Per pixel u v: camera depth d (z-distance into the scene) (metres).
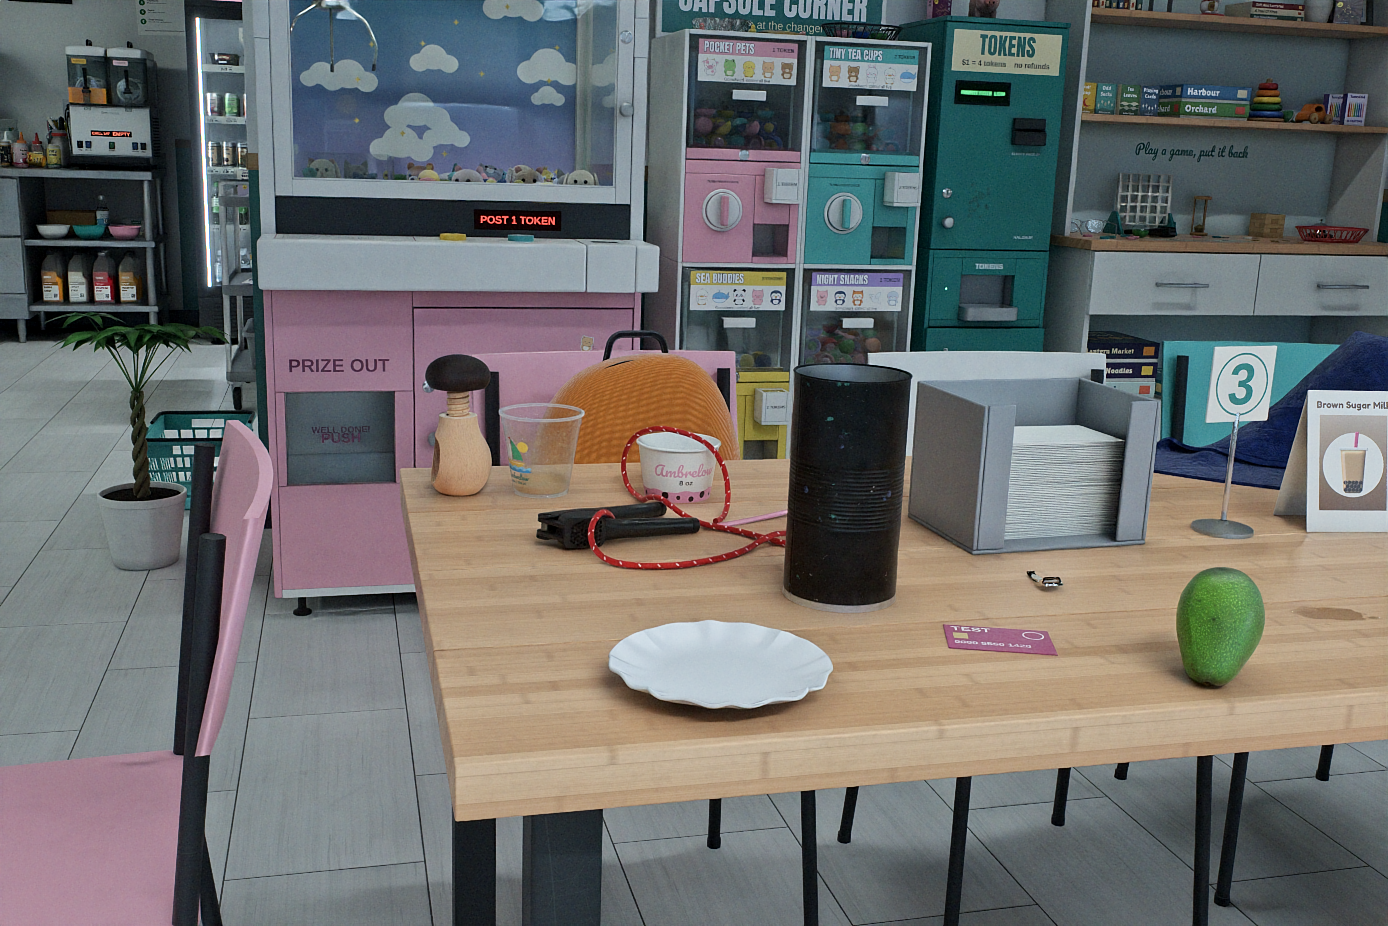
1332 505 1.460
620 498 1.496
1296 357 2.390
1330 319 4.539
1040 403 1.474
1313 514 1.458
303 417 3.362
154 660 2.920
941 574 1.265
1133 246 3.947
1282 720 0.999
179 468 4.395
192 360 6.730
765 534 1.376
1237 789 2.075
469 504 1.449
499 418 1.936
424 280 2.898
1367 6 4.272
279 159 2.939
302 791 2.362
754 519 1.418
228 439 1.428
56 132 7.132
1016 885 2.139
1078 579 1.264
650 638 1.031
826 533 1.138
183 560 3.604
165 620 3.160
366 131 3.710
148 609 3.228
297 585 3.162
